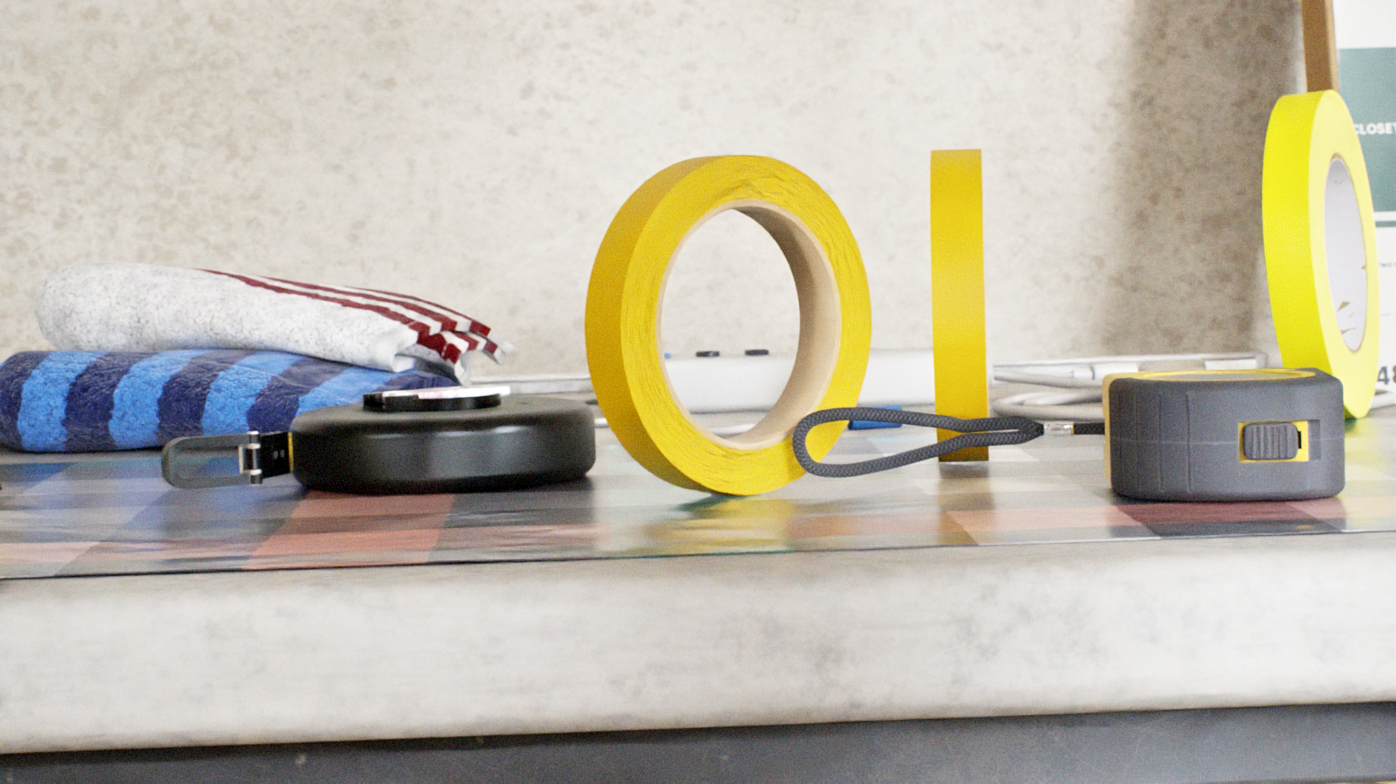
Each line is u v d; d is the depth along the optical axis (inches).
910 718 31.66
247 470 40.01
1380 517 34.06
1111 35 61.72
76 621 30.90
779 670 31.20
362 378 47.59
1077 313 62.04
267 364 47.77
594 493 39.32
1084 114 61.79
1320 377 36.15
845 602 31.23
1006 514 35.45
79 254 61.04
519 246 61.43
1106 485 38.32
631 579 31.38
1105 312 62.06
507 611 31.08
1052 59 61.69
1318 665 31.46
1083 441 44.85
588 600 31.15
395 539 34.73
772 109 61.49
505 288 61.47
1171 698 31.53
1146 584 31.38
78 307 49.09
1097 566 31.52
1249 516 34.53
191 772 33.28
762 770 33.57
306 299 48.63
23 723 30.91
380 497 39.51
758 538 33.93
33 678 30.86
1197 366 51.23
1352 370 47.06
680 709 31.24
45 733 30.96
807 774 33.60
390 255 61.33
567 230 61.46
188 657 30.92
